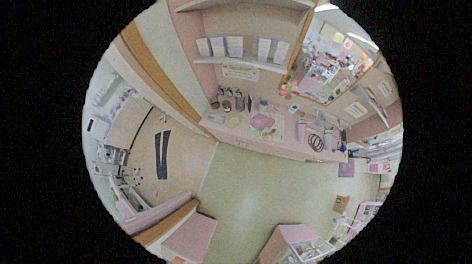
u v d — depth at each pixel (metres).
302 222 0.829
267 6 0.127
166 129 1.517
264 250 0.527
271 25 0.217
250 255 0.526
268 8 0.136
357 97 0.314
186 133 1.494
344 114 0.509
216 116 0.674
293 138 0.615
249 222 0.906
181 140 1.436
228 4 0.134
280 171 1.259
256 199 1.080
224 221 0.904
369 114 0.325
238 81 0.644
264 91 0.670
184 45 0.246
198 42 0.268
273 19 0.185
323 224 0.706
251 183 1.188
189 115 0.526
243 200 1.074
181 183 1.127
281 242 0.475
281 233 0.609
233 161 1.324
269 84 0.586
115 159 0.877
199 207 0.983
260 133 0.621
